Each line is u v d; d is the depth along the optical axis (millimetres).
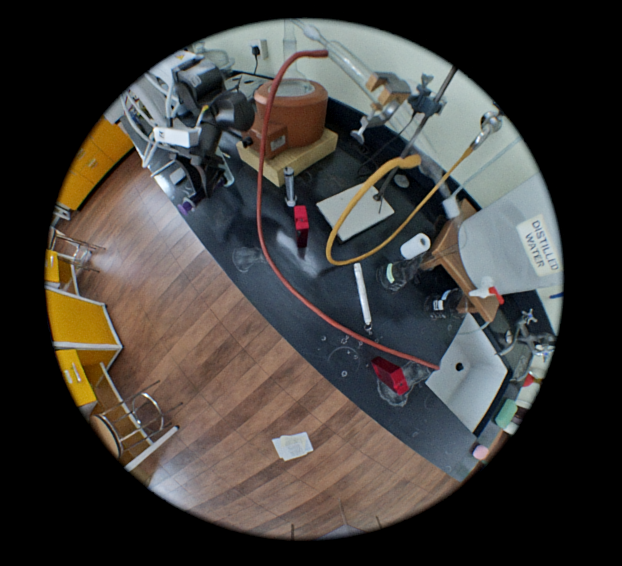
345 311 401
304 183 475
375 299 408
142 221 1434
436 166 399
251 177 478
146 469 866
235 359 1196
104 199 1526
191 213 450
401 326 395
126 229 1416
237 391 1143
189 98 175
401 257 433
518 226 169
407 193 481
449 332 391
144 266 1330
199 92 171
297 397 1147
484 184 323
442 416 339
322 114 340
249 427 1079
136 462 481
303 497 917
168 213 1450
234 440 1044
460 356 590
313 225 445
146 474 834
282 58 399
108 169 1510
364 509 864
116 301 1247
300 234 350
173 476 888
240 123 228
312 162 482
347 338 388
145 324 1218
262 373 1180
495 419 319
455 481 874
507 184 263
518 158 198
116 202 1504
